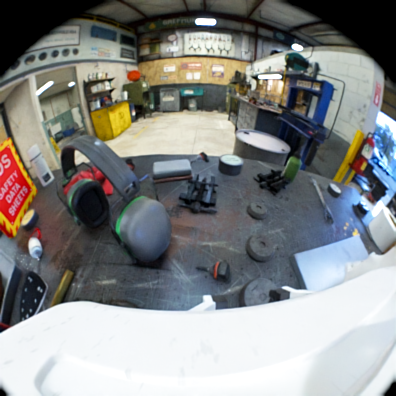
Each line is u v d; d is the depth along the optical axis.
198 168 0.453
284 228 0.321
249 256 0.278
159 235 0.219
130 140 2.786
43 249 0.270
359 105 0.439
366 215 0.376
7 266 0.216
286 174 0.425
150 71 3.491
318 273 0.234
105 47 1.297
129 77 2.782
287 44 1.651
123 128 3.189
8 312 0.136
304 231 0.317
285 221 0.333
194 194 0.378
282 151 0.891
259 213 0.323
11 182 0.256
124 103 2.813
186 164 0.401
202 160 0.460
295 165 0.381
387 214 0.239
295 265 0.255
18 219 0.310
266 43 2.004
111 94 2.662
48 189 0.427
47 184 0.440
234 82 3.509
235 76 3.270
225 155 0.436
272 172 0.413
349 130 0.731
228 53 2.750
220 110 4.562
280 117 1.431
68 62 0.790
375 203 1.994
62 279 0.215
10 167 0.234
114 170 0.149
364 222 0.343
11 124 0.779
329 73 0.540
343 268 0.235
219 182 0.411
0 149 0.149
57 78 1.258
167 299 0.231
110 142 2.845
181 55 3.013
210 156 0.505
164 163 0.405
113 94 2.832
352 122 0.644
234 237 0.304
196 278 0.254
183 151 2.327
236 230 0.315
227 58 2.949
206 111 4.686
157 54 2.887
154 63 3.195
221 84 3.979
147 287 0.242
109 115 2.432
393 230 0.204
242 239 0.302
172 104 4.339
